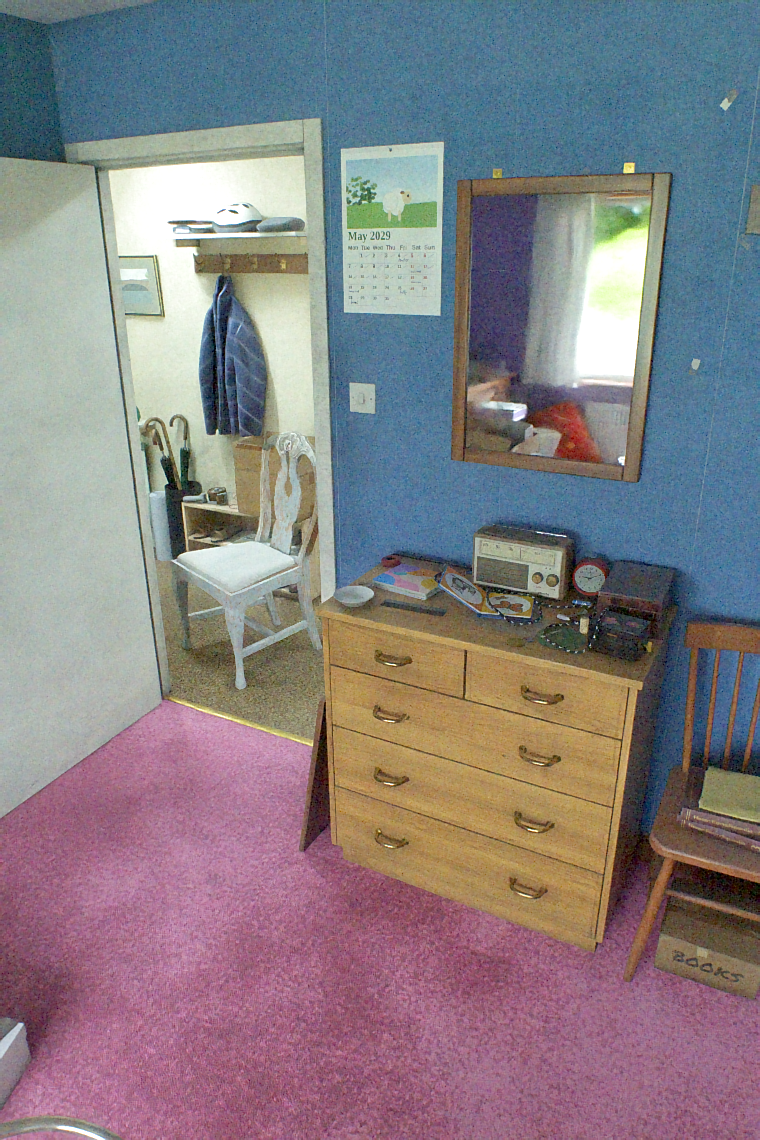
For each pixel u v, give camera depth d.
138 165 2.479
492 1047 1.847
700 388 1.892
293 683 3.415
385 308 2.198
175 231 3.888
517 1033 1.880
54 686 2.720
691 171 1.745
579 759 1.873
